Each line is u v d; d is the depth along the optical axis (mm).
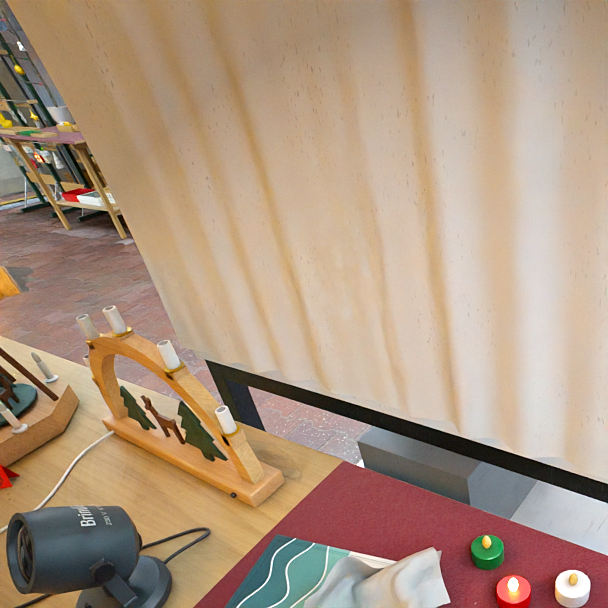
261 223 736
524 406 712
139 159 736
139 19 593
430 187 561
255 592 612
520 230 548
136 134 709
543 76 442
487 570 634
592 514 1553
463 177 544
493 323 663
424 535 674
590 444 711
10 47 4678
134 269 3877
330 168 613
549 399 703
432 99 490
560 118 465
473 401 759
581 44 415
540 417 724
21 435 802
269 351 940
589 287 566
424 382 793
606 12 387
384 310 732
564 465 796
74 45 655
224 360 995
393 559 648
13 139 4281
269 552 655
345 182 617
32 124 5435
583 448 724
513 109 465
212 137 654
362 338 796
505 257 581
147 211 824
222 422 647
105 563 515
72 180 5694
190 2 552
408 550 658
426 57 465
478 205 563
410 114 526
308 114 576
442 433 893
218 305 906
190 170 711
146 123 695
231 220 750
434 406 821
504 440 793
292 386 1009
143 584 600
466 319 669
